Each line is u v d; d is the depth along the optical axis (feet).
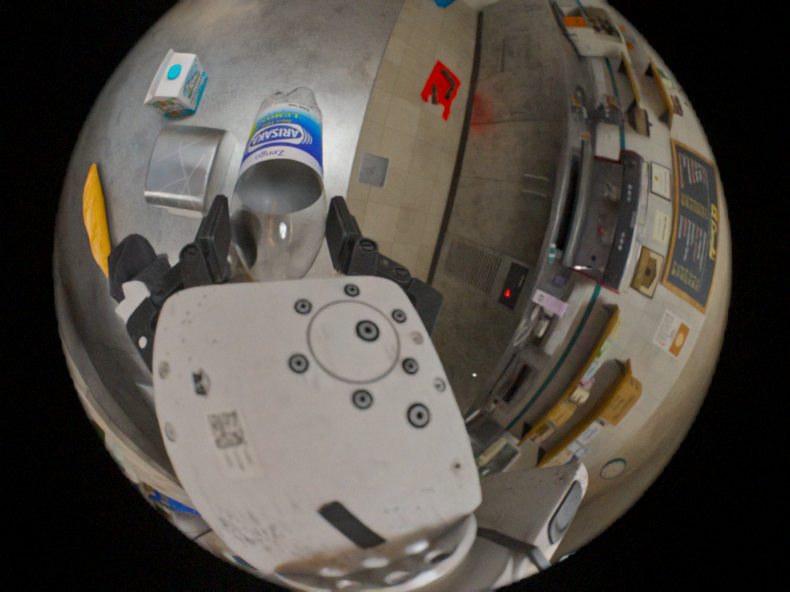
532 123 2.897
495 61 3.171
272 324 0.174
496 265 3.879
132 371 0.515
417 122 4.031
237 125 0.647
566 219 3.073
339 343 0.187
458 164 4.854
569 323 3.710
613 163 1.937
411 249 5.232
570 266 2.936
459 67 3.839
